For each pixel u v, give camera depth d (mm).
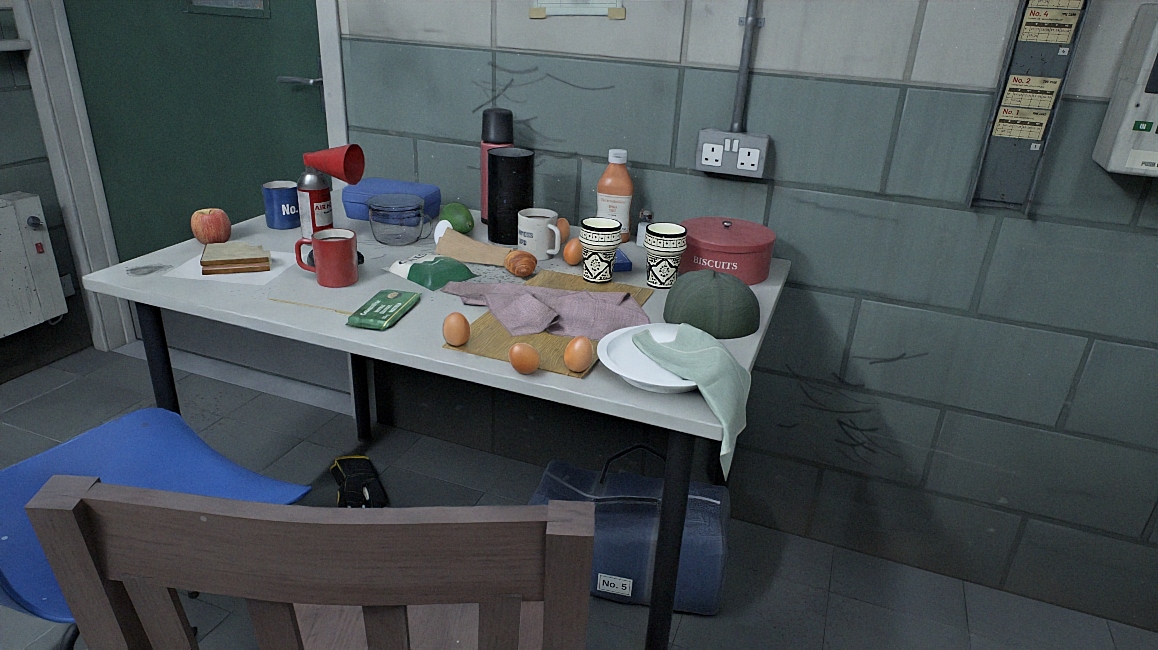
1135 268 1452
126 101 2350
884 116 1512
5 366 2445
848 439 1797
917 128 1498
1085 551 1692
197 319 2602
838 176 1585
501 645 597
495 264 1535
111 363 2604
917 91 1474
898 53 1462
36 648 1518
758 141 1570
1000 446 1672
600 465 2090
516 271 1470
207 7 2107
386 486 2052
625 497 1574
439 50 1806
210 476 1323
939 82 1455
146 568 563
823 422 1804
